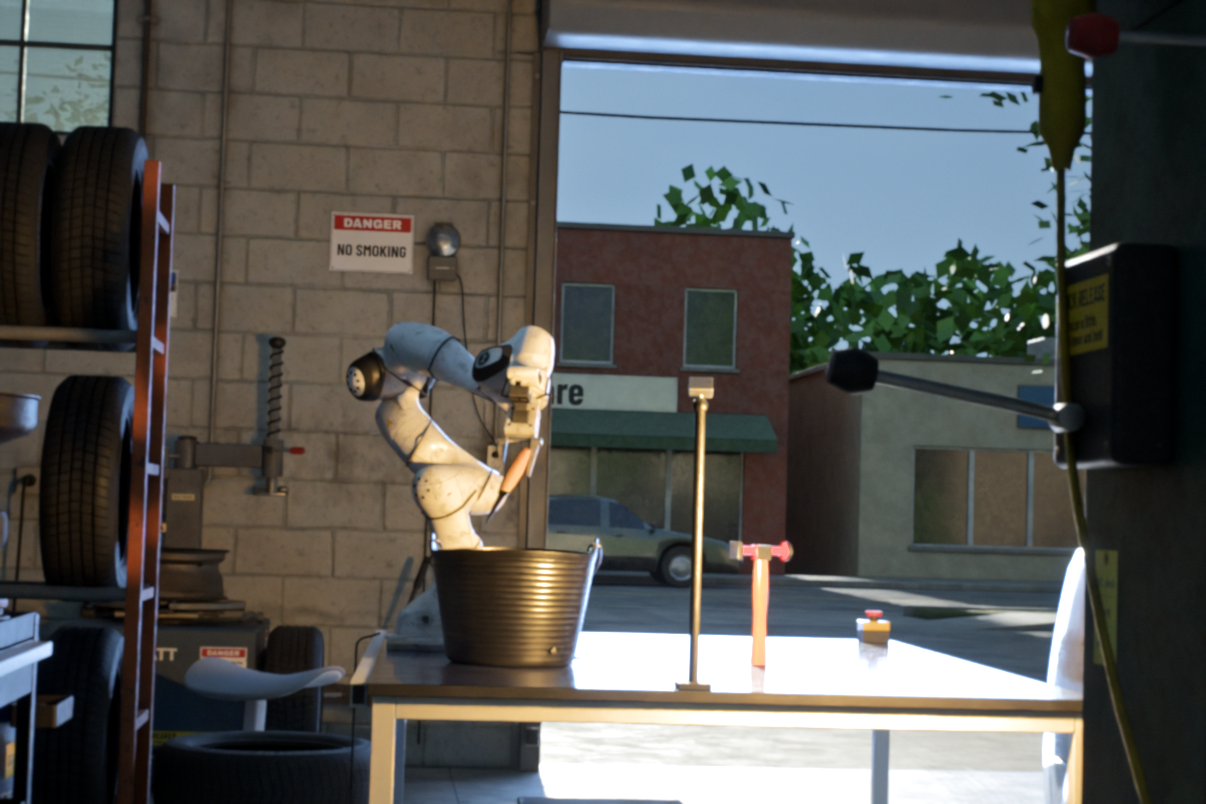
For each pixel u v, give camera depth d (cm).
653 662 423.2
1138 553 170.9
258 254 859.1
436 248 862.8
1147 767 167.3
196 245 856.5
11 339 560.6
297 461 855.9
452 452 457.1
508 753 858.7
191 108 859.5
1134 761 159.6
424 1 872.8
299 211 861.9
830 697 357.8
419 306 865.2
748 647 483.4
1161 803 164.0
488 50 874.7
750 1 841.7
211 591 778.3
